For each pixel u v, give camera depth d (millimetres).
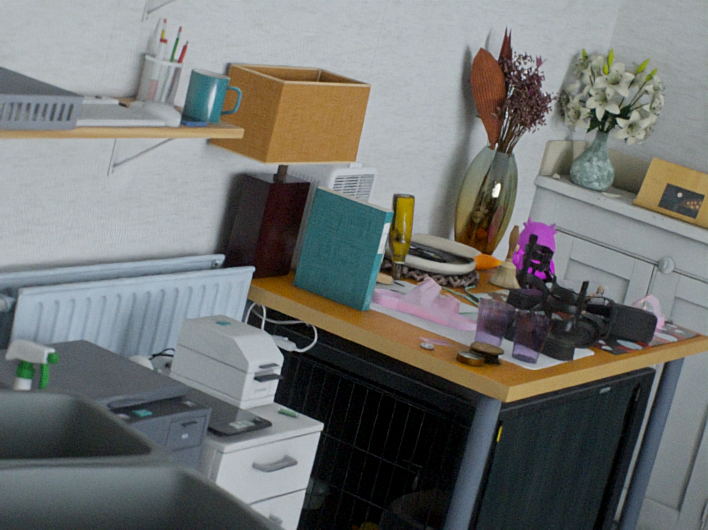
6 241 4010
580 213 5962
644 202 5871
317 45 4755
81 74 4043
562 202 5991
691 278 5791
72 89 4034
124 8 4092
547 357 4557
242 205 4576
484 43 5463
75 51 4003
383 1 4946
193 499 2739
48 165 4046
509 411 4469
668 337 5094
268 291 4521
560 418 4726
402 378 4509
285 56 4654
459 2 5272
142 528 2751
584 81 6041
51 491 2637
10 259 4038
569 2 5829
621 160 6145
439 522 5162
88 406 2934
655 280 5849
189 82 4116
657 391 5240
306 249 4611
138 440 2843
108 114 3859
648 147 6112
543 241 5321
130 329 4177
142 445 2832
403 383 4508
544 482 4760
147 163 4331
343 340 4657
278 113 4391
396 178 5286
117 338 4148
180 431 3632
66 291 3952
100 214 4247
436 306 4688
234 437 3776
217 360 3968
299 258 4621
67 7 3938
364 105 4692
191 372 3997
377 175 5196
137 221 4368
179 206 4485
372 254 4529
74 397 2950
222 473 3738
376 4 4922
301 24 4668
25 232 4052
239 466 3783
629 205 5860
